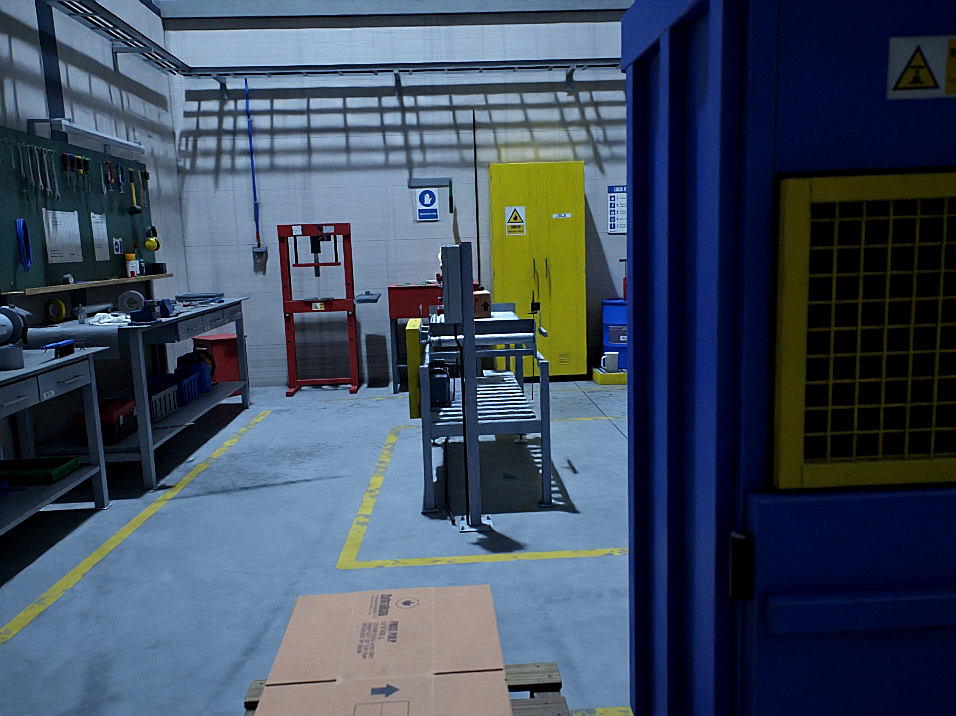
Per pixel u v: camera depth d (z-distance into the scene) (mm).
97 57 5337
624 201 7054
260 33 6697
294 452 4828
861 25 1113
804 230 1123
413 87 6823
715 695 1292
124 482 4327
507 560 3089
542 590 2817
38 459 3793
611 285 7169
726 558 1257
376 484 4124
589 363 7224
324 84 6784
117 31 5274
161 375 5569
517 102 6885
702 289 1353
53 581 3054
